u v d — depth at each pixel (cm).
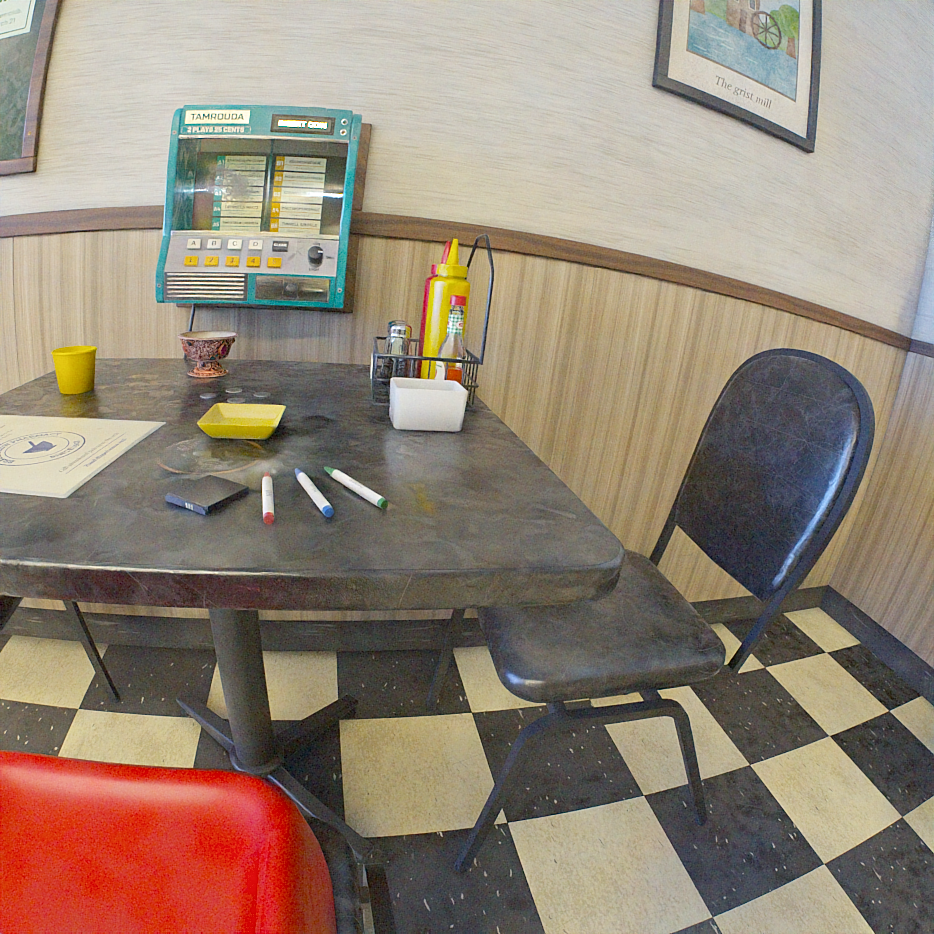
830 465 65.2
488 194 95.3
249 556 32.6
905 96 99.3
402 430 62.4
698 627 77.5
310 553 34.0
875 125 102.0
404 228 93.4
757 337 119.8
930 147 107.3
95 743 86.9
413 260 97.4
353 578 32.7
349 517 39.7
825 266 116.3
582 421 118.6
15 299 81.1
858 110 99.6
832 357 127.6
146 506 36.7
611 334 111.8
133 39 67.5
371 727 107.4
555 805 92.3
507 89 87.1
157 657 115.0
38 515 32.6
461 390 64.3
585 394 116.2
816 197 108.0
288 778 84.2
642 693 70.9
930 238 119.5
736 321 116.8
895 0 85.5
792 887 71.1
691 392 121.8
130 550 30.8
